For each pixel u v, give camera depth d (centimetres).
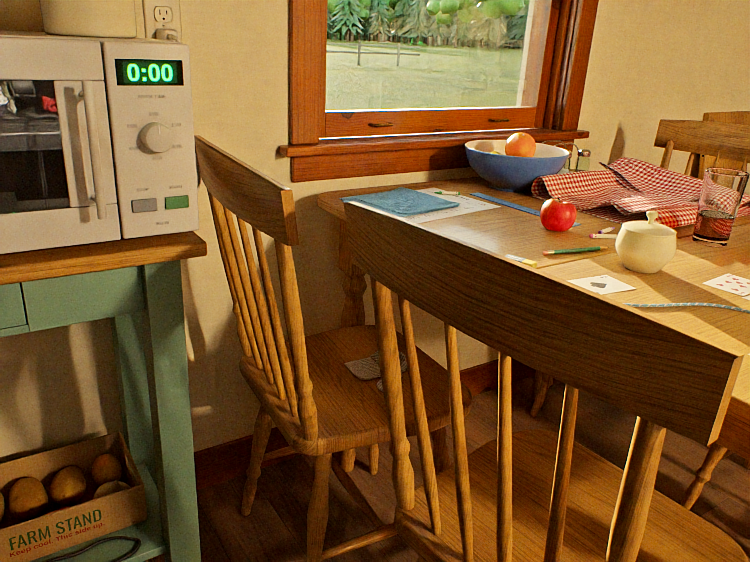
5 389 126.9
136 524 120.9
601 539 89.0
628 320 47.5
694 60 214.6
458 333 195.7
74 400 135.5
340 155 149.3
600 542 88.4
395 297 176.2
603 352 50.3
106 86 81.8
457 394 70.3
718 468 178.5
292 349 98.4
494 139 170.5
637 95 204.3
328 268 160.3
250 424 163.4
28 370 128.1
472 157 153.4
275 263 151.3
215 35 126.0
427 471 82.6
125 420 133.9
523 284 54.2
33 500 119.1
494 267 56.3
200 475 158.5
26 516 117.8
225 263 125.3
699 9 206.8
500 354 60.7
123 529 119.6
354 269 145.5
